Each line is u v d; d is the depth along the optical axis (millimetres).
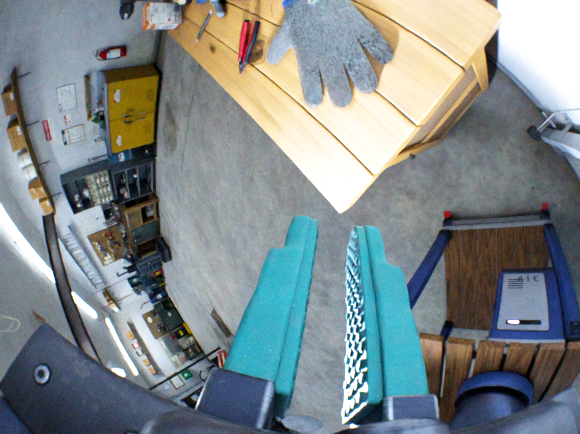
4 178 1963
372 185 1354
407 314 57
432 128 617
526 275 486
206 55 538
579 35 93
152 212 5104
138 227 4995
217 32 478
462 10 174
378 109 310
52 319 2476
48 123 2244
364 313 58
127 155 3559
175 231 4629
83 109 2626
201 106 2363
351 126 350
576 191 569
